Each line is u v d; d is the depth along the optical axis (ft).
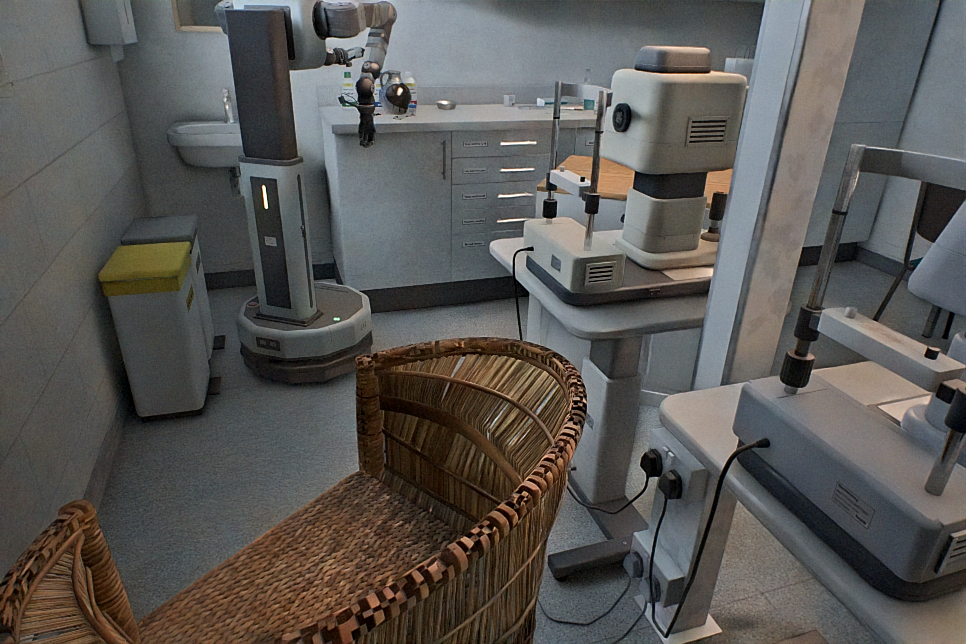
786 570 5.402
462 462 3.859
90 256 6.637
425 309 10.121
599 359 5.422
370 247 9.249
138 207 9.226
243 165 7.005
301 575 3.485
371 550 3.674
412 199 9.146
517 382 3.660
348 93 9.487
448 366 3.958
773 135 3.237
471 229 9.636
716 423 3.132
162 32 8.941
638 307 4.407
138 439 6.842
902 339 2.187
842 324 2.304
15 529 4.256
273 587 3.404
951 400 1.982
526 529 2.376
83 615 2.341
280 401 7.589
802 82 3.091
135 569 5.240
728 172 7.971
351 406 7.529
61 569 2.492
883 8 10.303
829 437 2.375
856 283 11.649
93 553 2.737
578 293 4.296
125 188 8.558
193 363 7.001
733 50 11.869
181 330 6.776
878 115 11.192
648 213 4.620
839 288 11.399
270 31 6.340
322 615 3.266
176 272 6.494
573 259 4.171
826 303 10.753
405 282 9.658
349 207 8.905
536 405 3.455
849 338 2.282
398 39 9.954
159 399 7.029
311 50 6.752
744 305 3.599
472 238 9.704
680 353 7.298
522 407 3.477
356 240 9.138
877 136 11.385
